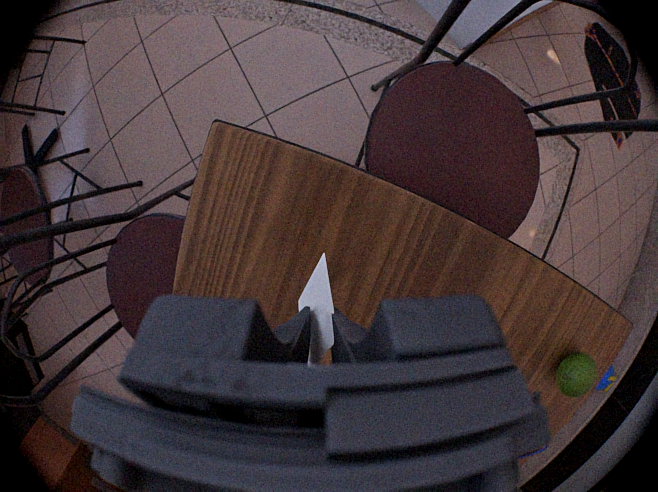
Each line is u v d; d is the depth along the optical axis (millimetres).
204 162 188
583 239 1130
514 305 228
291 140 872
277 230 204
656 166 947
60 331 1134
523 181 463
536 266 216
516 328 237
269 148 186
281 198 197
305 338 118
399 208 200
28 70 635
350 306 223
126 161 869
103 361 1181
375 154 455
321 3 714
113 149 850
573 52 800
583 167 1007
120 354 1155
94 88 757
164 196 651
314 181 194
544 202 933
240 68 789
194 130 850
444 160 453
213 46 755
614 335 258
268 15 725
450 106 424
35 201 455
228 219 201
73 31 626
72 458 1367
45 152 789
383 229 204
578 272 1193
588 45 755
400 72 527
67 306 1074
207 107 827
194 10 695
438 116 430
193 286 217
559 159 873
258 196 196
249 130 186
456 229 205
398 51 774
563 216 950
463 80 407
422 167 458
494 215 484
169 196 681
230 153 186
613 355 275
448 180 464
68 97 749
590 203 1066
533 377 264
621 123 222
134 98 794
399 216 202
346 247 208
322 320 136
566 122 941
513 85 790
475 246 209
